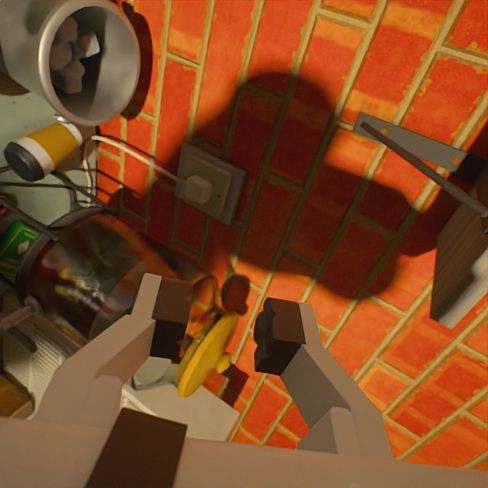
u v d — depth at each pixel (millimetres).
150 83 540
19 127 512
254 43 436
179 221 636
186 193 536
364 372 571
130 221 706
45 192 608
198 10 453
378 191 436
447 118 369
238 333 684
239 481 56
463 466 551
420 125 383
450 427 530
